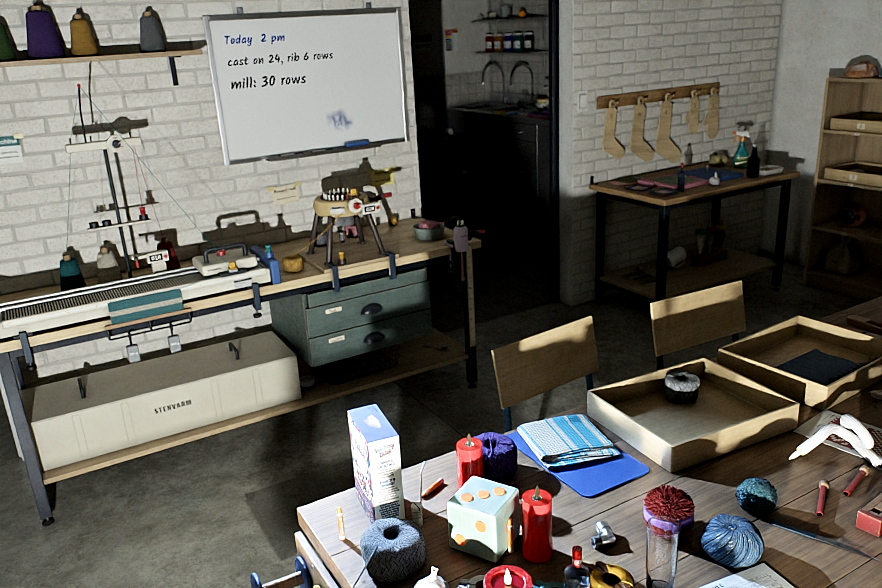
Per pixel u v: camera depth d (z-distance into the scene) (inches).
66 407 110.62
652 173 180.40
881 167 174.61
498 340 163.34
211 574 96.67
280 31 128.18
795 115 192.57
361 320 124.66
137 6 116.75
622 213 180.72
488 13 290.37
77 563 100.20
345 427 130.89
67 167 117.84
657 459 63.02
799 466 61.80
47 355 123.56
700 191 159.33
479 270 210.82
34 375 123.36
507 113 263.14
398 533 52.36
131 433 114.00
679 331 92.14
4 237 115.92
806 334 85.19
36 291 118.40
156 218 126.65
